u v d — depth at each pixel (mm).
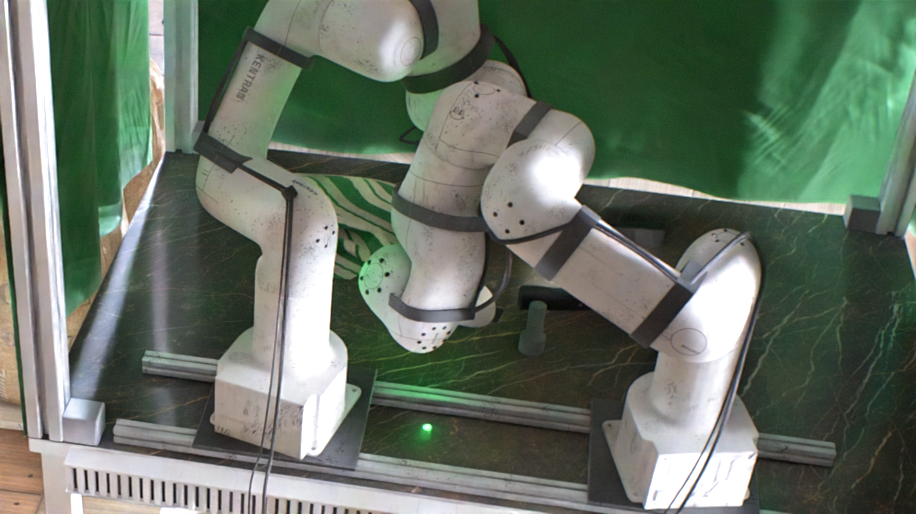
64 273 1865
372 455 1660
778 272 1955
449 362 1819
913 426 1708
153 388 1792
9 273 1592
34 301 1616
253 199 1555
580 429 1709
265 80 1578
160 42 4382
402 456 1689
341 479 1662
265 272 1580
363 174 2162
